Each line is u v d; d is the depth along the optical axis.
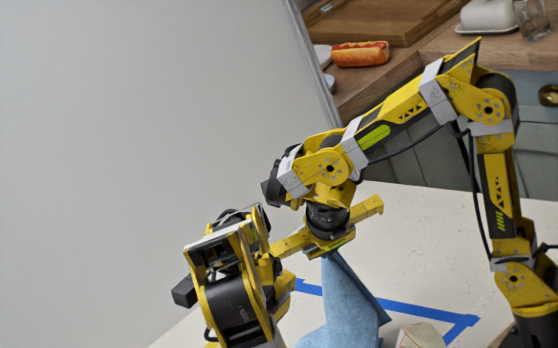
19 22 2.229
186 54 2.453
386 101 1.873
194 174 2.485
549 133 2.824
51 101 2.280
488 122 1.784
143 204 2.417
